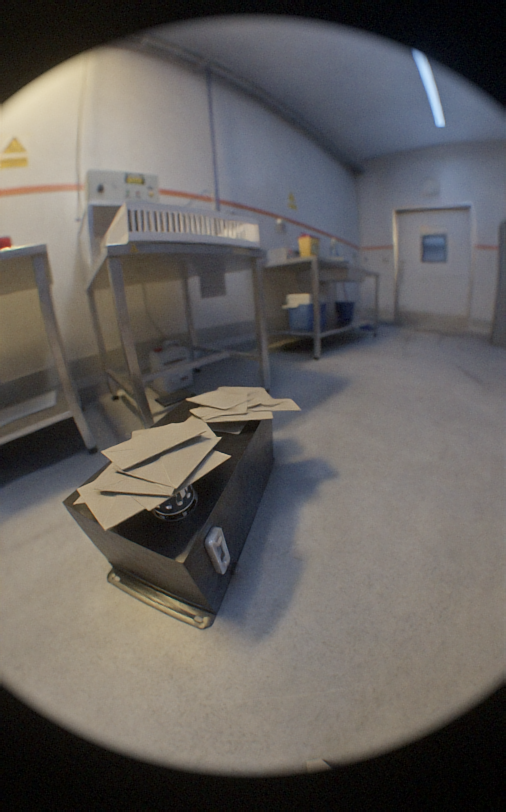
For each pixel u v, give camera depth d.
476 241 2.242
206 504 0.336
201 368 1.941
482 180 1.732
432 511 0.485
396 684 0.174
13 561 0.368
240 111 1.400
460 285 2.766
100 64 0.538
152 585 0.367
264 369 1.255
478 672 0.134
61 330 1.181
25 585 0.321
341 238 3.142
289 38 0.706
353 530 0.491
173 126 1.130
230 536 0.399
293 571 0.417
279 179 2.009
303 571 0.414
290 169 2.066
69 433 1.034
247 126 1.520
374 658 0.225
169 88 0.935
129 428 1.057
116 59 0.570
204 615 0.333
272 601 0.359
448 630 0.224
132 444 0.378
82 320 1.260
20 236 0.827
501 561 0.295
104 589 0.364
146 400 0.834
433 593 0.300
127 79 0.720
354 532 0.485
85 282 1.127
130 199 0.801
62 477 0.714
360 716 0.143
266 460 0.651
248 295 2.181
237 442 0.490
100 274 0.812
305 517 0.550
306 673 0.225
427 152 2.059
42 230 0.905
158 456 0.341
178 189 1.392
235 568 0.408
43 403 0.857
